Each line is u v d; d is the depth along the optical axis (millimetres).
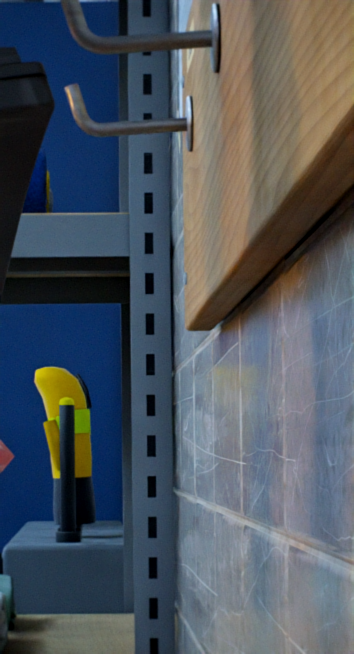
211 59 836
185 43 828
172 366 1790
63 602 2558
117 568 2565
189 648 1530
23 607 2555
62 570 2561
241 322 972
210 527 1238
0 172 648
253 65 658
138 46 827
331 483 613
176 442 1717
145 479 1746
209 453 1244
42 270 2019
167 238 1761
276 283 792
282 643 775
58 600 2558
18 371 3712
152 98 1768
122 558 2566
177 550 1729
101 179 3743
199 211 989
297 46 519
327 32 453
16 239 1756
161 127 1047
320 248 636
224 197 806
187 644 1562
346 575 584
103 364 3721
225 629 1109
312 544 678
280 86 567
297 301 708
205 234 940
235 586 1026
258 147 643
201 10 954
